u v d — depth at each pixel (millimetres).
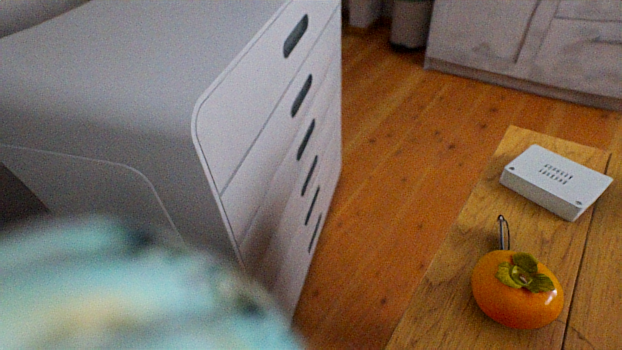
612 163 530
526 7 1704
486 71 2019
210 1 700
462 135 1735
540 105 1871
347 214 1425
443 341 365
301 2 765
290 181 884
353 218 1409
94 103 481
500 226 426
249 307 51
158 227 639
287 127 799
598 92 1745
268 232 787
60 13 1061
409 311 388
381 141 1735
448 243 446
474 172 1556
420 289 405
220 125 517
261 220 734
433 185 1514
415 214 1409
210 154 503
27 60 547
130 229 54
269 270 836
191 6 685
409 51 2366
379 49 2410
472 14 1847
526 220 465
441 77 2118
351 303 1166
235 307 50
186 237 646
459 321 379
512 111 1848
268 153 713
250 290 53
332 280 1226
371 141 1739
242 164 606
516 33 1787
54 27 632
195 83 483
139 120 468
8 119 532
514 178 491
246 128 600
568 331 369
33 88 504
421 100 1963
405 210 1426
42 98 499
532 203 485
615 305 387
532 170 490
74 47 576
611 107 1801
